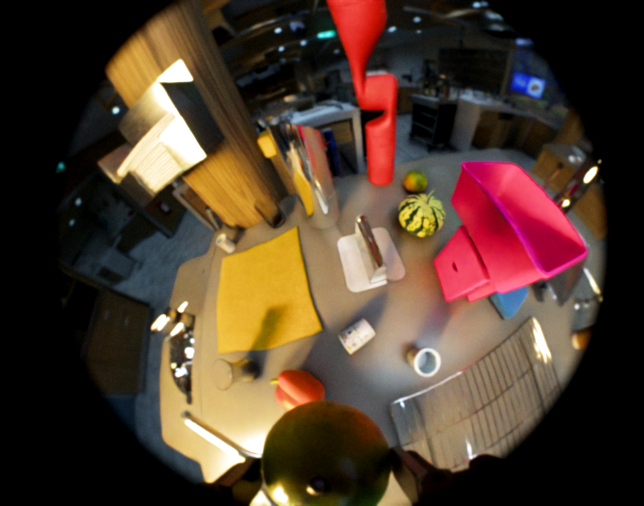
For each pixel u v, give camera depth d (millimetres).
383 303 289
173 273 1822
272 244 440
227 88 252
